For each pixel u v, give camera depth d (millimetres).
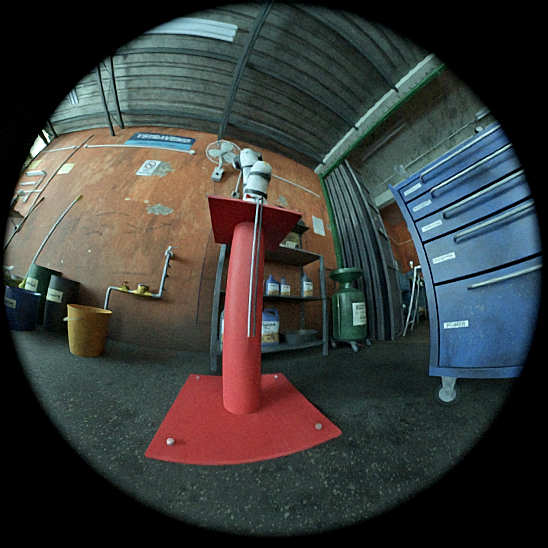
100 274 689
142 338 756
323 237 1913
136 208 945
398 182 2449
